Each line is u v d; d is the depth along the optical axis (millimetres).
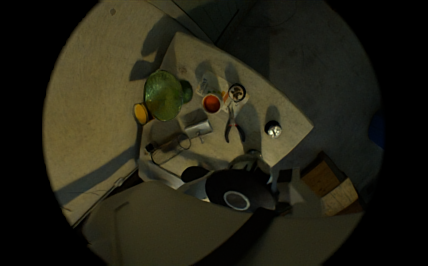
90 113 249
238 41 891
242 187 60
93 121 276
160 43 358
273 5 601
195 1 292
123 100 384
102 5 79
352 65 531
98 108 276
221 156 424
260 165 65
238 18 690
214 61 294
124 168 676
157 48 366
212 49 280
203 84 332
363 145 749
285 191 54
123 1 113
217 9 432
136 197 72
